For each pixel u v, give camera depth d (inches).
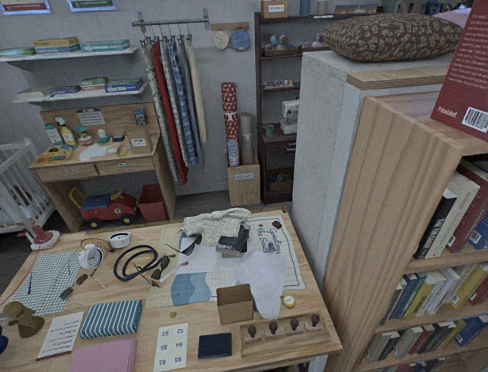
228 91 91.13
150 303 38.85
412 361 36.67
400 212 21.15
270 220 52.59
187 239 49.18
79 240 50.18
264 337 34.11
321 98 33.88
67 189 100.66
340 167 30.72
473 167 21.27
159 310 37.96
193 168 114.56
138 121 96.47
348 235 30.92
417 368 42.06
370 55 28.50
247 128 100.74
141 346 34.03
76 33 80.89
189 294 39.83
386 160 22.15
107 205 100.94
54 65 84.88
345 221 31.27
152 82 77.28
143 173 112.34
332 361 41.87
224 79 95.14
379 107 22.23
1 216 91.88
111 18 80.03
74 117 93.81
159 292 40.31
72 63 85.30
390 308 27.52
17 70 84.16
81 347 34.23
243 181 105.94
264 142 93.40
